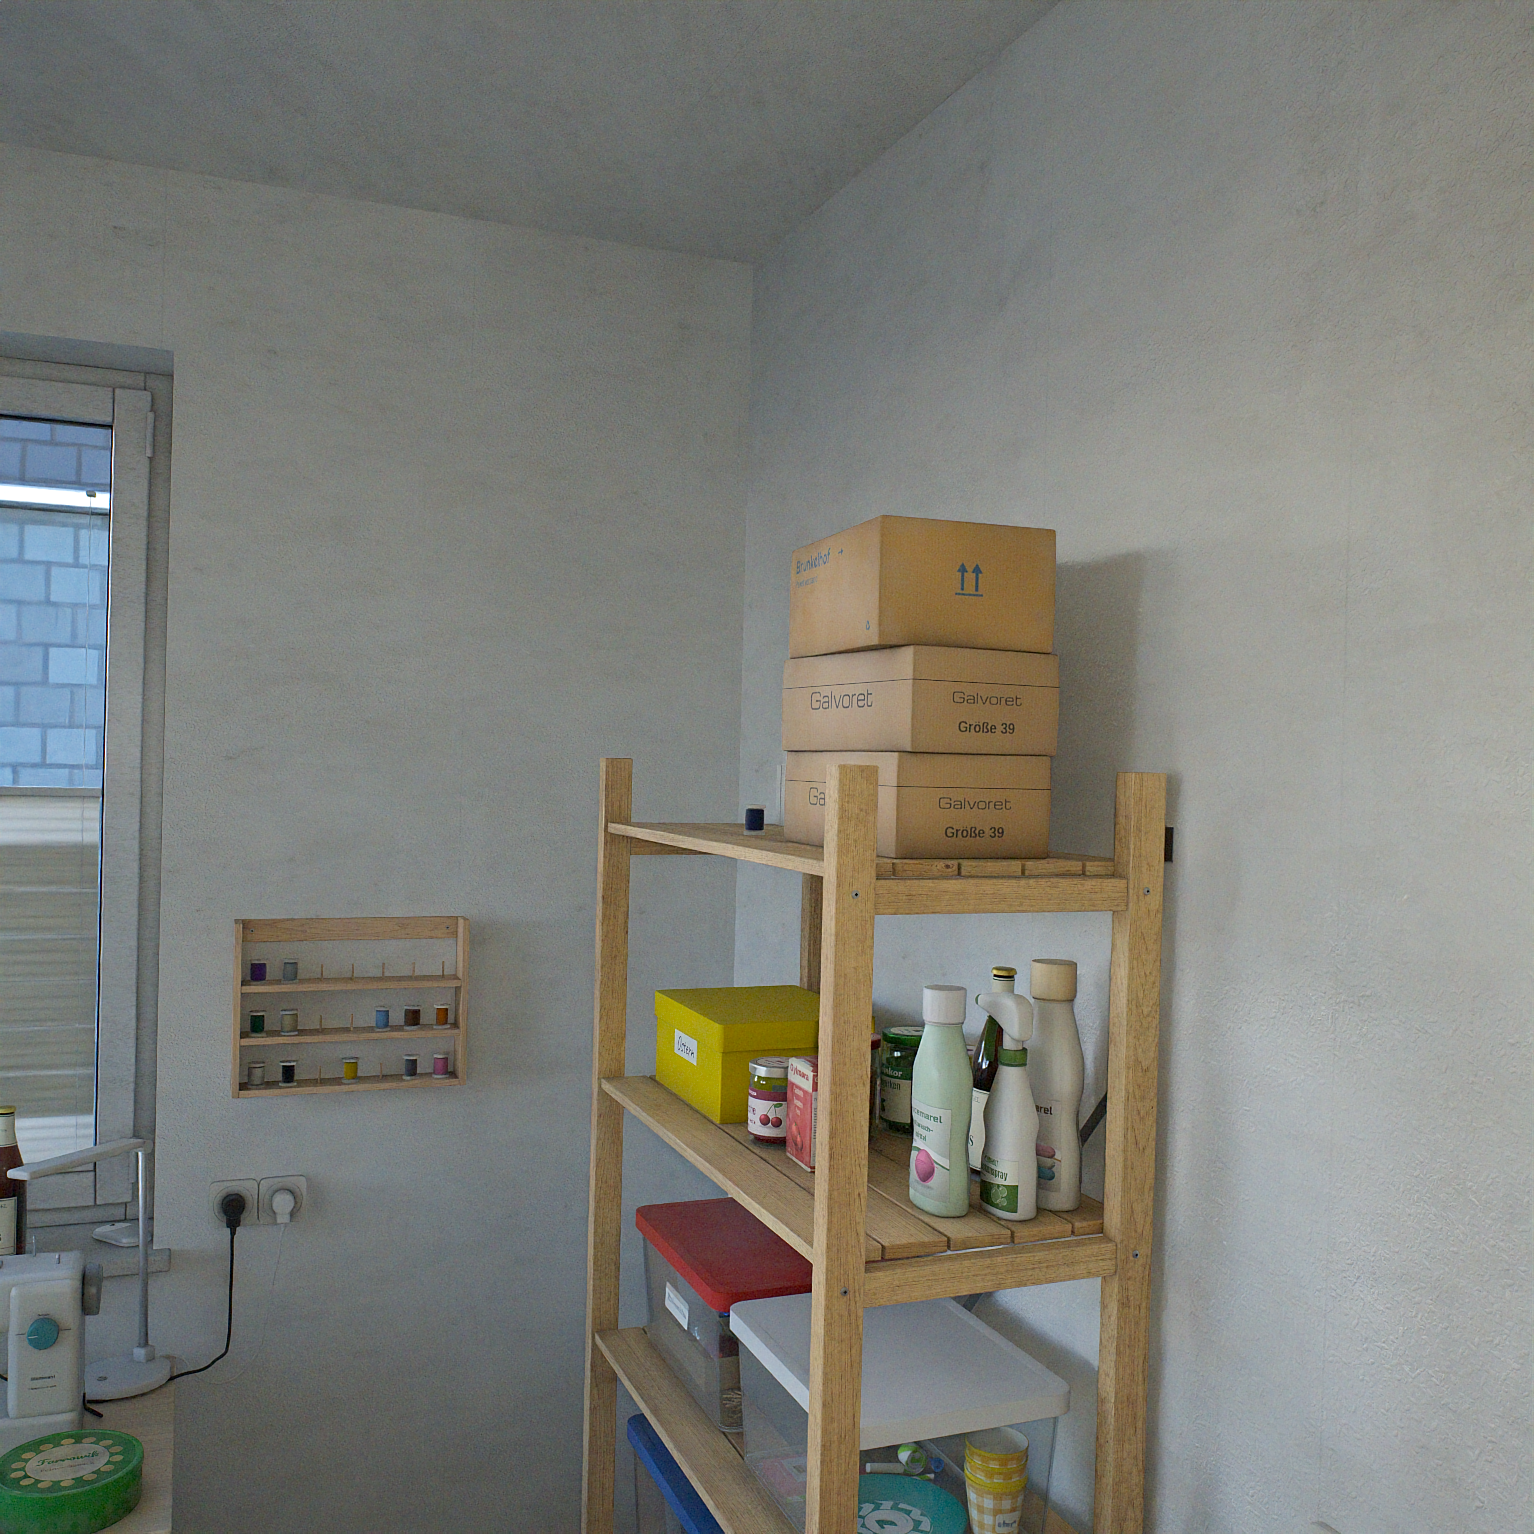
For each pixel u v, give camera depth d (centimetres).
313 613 253.8
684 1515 195.3
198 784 247.1
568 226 266.0
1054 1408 159.4
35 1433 204.0
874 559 154.6
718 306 281.4
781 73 204.4
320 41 198.3
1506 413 119.0
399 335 258.6
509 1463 269.5
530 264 267.3
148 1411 223.7
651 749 277.8
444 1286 264.4
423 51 200.6
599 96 213.1
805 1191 166.6
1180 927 157.0
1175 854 158.1
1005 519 193.0
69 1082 256.5
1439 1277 123.3
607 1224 224.0
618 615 274.8
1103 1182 169.0
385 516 258.2
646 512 276.6
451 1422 265.3
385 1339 260.6
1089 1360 170.7
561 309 269.7
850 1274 143.5
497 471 265.7
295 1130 254.1
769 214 257.6
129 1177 257.5
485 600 265.2
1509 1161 117.1
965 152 205.3
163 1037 245.7
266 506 250.5
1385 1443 128.4
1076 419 177.8
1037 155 187.4
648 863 277.9
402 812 260.2
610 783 223.0
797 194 248.1
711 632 282.0
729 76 205.8
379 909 259.0
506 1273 268.8
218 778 248.3
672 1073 215.2
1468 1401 120.1
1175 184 160.5
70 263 238.2
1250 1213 145.5
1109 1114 157.9
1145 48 166.1
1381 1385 129.0
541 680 269.4
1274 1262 142.1
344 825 256.4
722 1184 171.8
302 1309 255.0
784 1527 167.3
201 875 247.6
